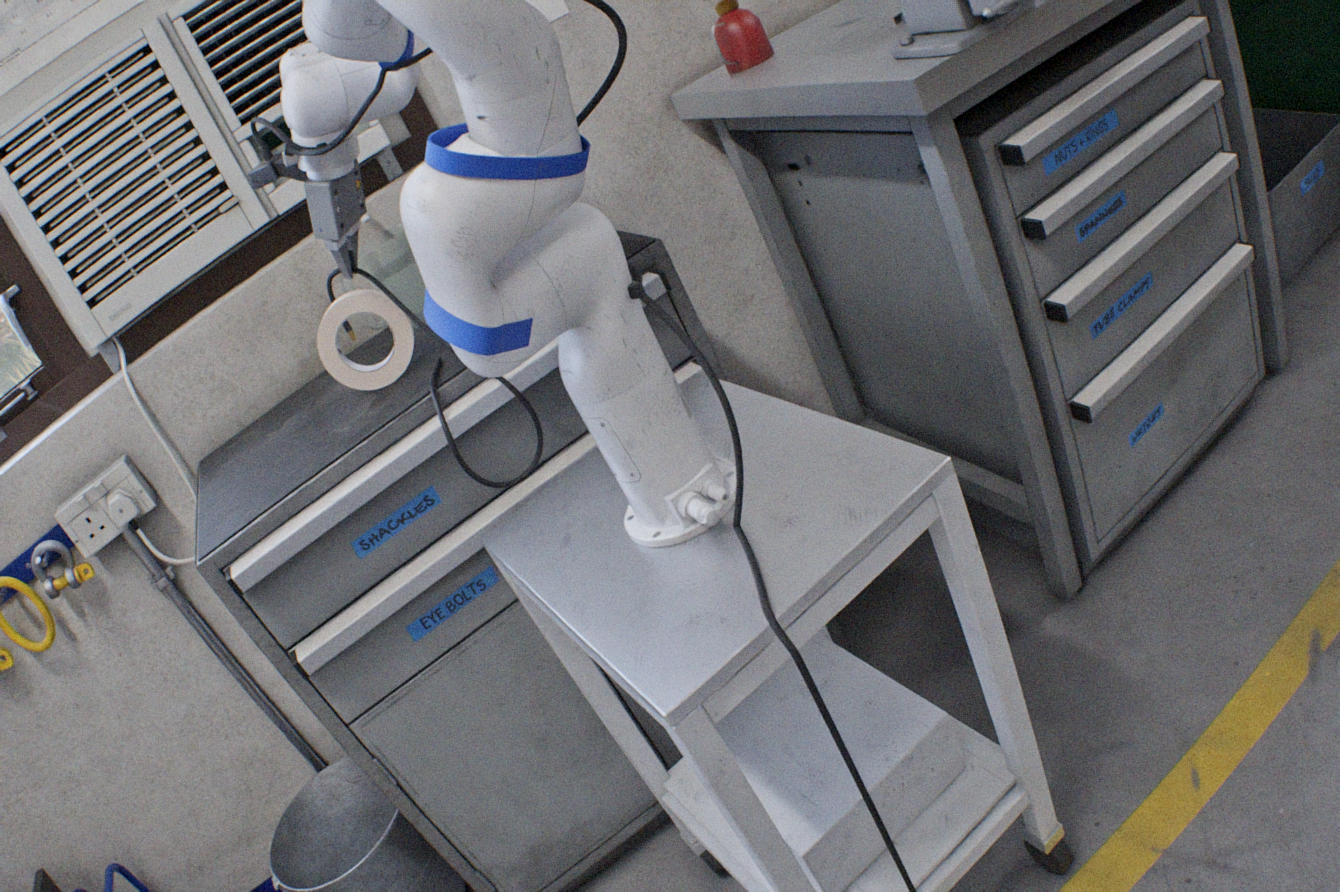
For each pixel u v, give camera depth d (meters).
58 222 1.301
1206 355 1.497
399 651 1.207
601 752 1.392
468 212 0.695
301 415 1.330
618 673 0.808
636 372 0.858
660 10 1.566
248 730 1.567
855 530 0.818
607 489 1.066
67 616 1.373
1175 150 1.336
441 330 0.780
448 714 1.262
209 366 1.393
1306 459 1.466
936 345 1.531
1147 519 1.558
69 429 1.311
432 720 1.254
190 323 1.388
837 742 0.801
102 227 1.334
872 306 1.638
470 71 0.655
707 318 1.766
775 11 1.660
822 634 1.378
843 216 1.546
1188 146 1.349
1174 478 1.587
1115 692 1.320
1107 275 1.276
